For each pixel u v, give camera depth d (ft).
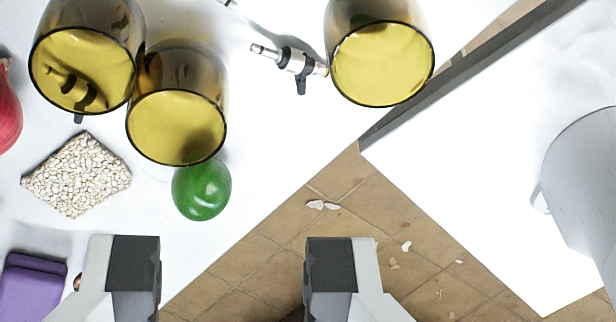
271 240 6.794
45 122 2.299
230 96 2.277
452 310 7.556
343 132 2.386
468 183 2.784
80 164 2.379
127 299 0.526
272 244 6.827
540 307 3.262
